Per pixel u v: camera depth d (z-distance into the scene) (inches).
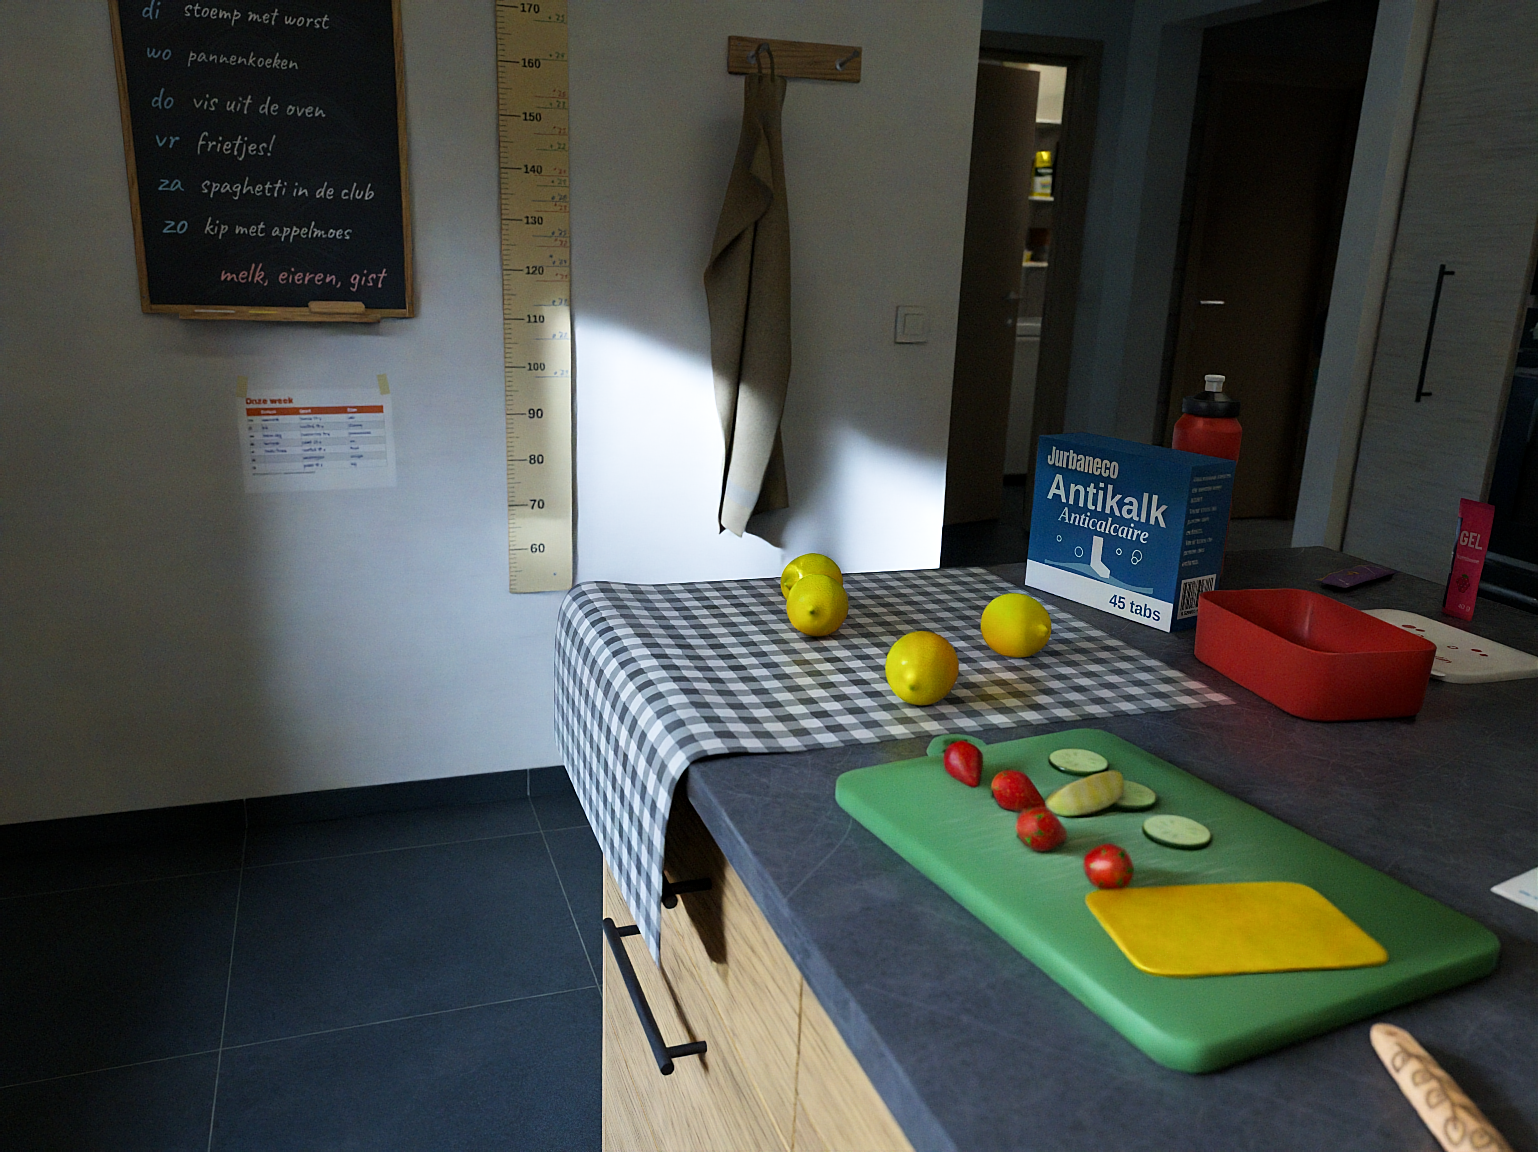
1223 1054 23.10
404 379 102.36
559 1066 78.67
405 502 105.02
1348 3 218.86
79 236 92.37
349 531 104.17
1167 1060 23.14
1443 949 26.35
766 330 105.40
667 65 102.54
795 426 114.65
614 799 41.80
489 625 110.23
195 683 103.44
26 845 102.17
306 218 96.47
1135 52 206.32
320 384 100.38
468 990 86.08
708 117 104.71
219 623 102.78
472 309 102.63
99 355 94.82
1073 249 213.74
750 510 110.25
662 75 102.62
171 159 92.56
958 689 42.20
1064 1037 23.99
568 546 110.15
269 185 95.06
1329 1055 23.81
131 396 96.24
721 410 107.34
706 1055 40.89
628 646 44.70
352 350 100.48
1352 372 133.76
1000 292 224.15
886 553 121.28
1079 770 34.04
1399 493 131.09
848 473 117.67
